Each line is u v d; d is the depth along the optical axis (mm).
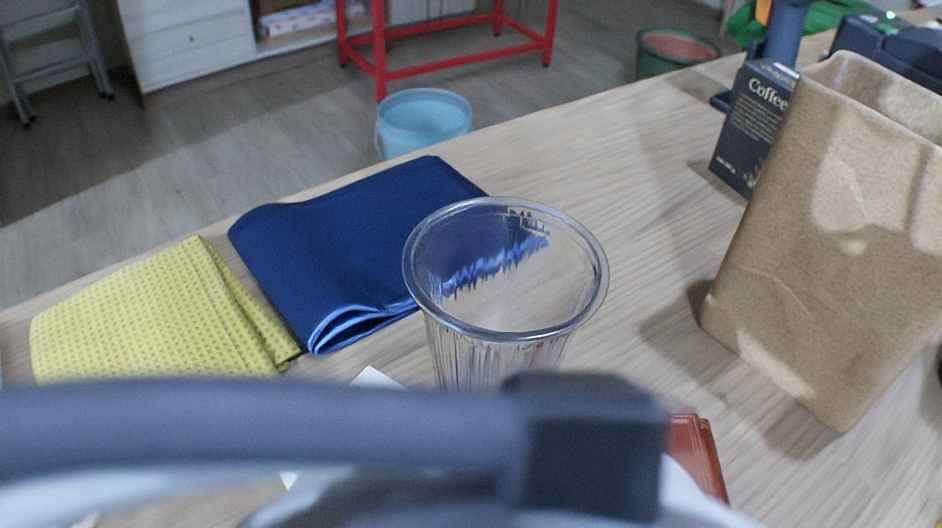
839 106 251
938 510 288
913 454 317
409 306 386
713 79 696
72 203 1889
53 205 1877
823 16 1602
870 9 1727
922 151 227
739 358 372
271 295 381
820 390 326
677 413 316
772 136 457
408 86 2583
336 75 2646
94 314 361
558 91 2624
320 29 2677
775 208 304
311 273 380
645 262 436
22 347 342
